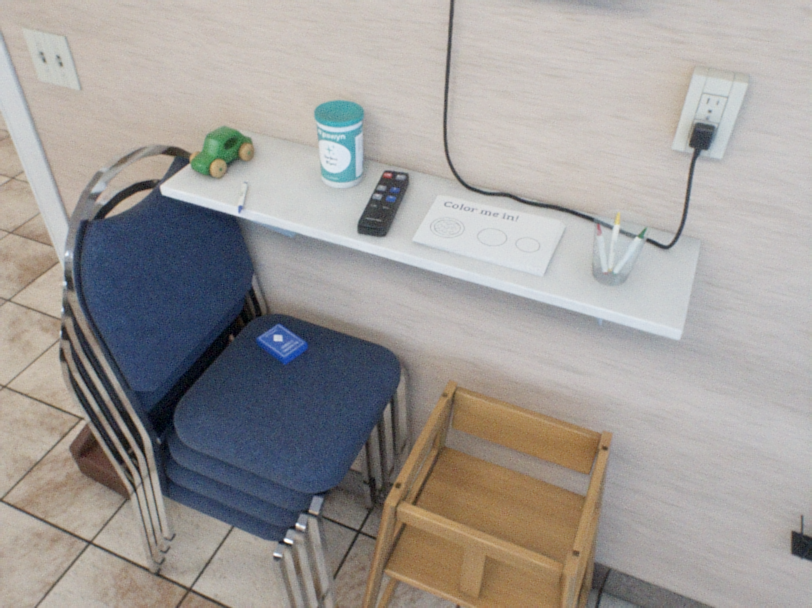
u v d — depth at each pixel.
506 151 1.207
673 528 1.629
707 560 1.649
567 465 1.458
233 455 1.359
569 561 1.171
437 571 1.393
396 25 1.148
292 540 1.465
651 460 1.522
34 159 1.729
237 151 1.301
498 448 1.708
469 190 1.258
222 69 1.344
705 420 1.393
